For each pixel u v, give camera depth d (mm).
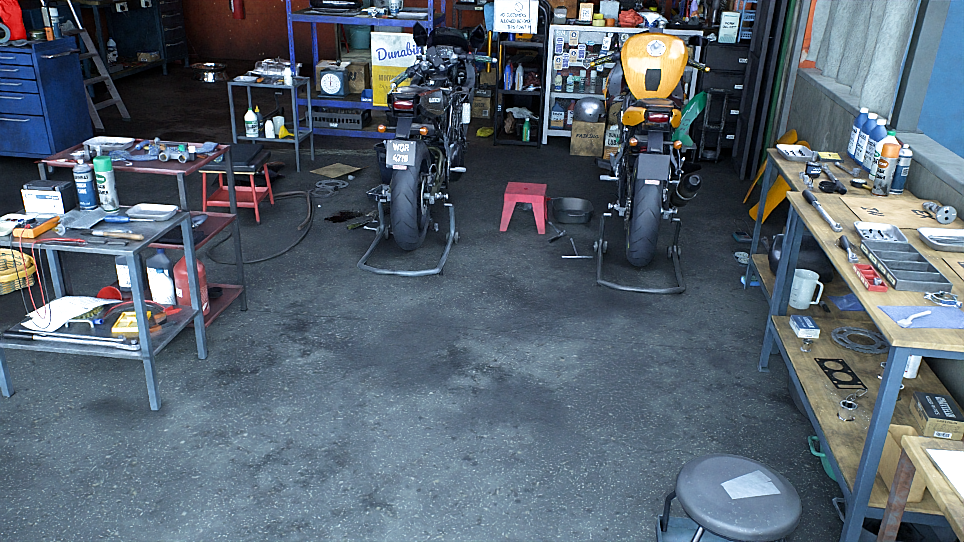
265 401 3126
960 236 2720
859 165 3711
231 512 2547
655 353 3569
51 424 2956
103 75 6998
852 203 3051
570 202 5315
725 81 6478
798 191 3338
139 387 3195
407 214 4162
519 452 2872
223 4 10113
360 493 2644
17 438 2875
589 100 6470
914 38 3627
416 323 3764
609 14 6682
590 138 6527
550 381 3323
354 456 2823
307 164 6115
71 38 5625
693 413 3139
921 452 1873
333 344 3556
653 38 4540
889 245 2605
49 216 2968
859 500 2276
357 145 6671
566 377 3356
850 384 2875
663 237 4907
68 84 5627
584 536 2492
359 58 10754
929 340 2054
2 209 4998
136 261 2811
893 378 2114
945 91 5618
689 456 2884
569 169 6210
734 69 6433
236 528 2482
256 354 3456
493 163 6301
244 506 2573
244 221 4942
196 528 2478
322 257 4459
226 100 8086
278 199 5328
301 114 7637
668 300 4080
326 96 6865
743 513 2032
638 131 4293
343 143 6715
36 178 5581
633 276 4347
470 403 3153
